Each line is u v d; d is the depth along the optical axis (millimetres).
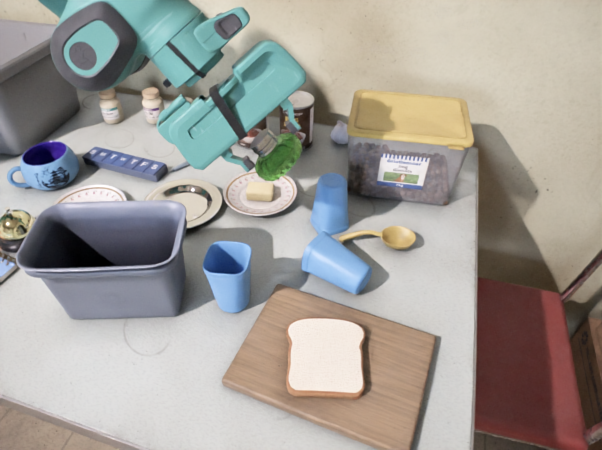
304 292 687
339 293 705
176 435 543
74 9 504
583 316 1314
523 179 1083
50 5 591
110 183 912
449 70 966
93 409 566
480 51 922
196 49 530
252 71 574
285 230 812
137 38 519
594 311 1289
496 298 1061
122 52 516
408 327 641
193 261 755
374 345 619
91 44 505
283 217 838
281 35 1024
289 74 582
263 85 584
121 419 557
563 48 870
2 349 627
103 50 509
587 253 1166
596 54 859
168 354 626
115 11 500
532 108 966
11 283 717
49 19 1174
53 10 597
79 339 642
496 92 967
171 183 891
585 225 1114
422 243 788
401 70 997
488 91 971
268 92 589
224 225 821
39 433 1269
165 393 583
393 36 954
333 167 956
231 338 645
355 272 674
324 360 587
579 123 955
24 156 878
